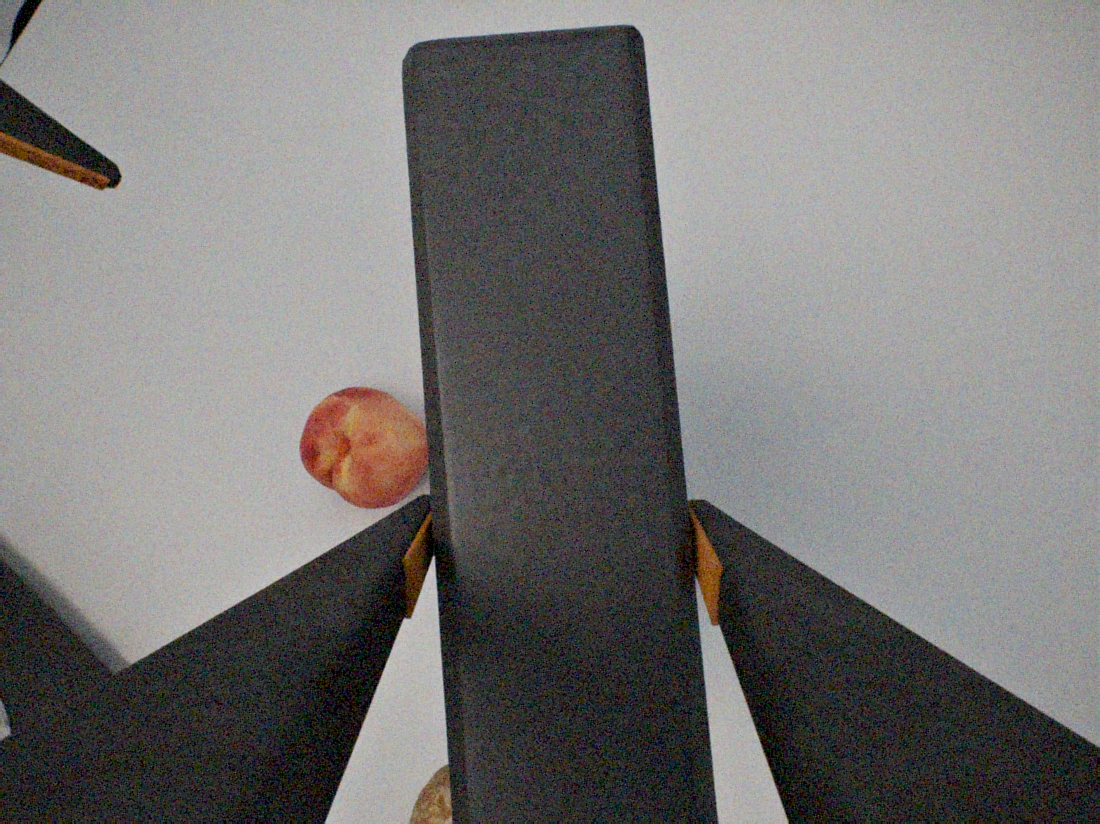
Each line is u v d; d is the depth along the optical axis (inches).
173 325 27.89
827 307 21.13
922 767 3.06
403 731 22.33
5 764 3.01
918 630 18.95
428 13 27.23
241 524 25.36
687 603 5.76
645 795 5.58
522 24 25.96
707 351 21.88
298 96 28.26
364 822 22.14
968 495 19.21
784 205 22.05
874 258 21.02
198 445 26.51
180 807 2.78
